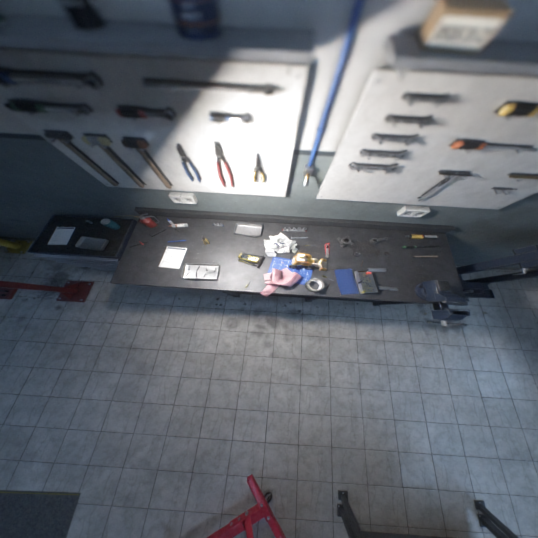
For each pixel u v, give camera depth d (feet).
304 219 4.197
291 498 4.662
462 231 4.436
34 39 1.280
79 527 4.412
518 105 1.700
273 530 4.168
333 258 4.079
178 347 5.952
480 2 1.132
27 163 3.065
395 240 4.285
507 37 1.395
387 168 2.524
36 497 4.582
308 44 1.295
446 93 1.692
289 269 3.950
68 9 1.211
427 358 5.951
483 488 4.794
